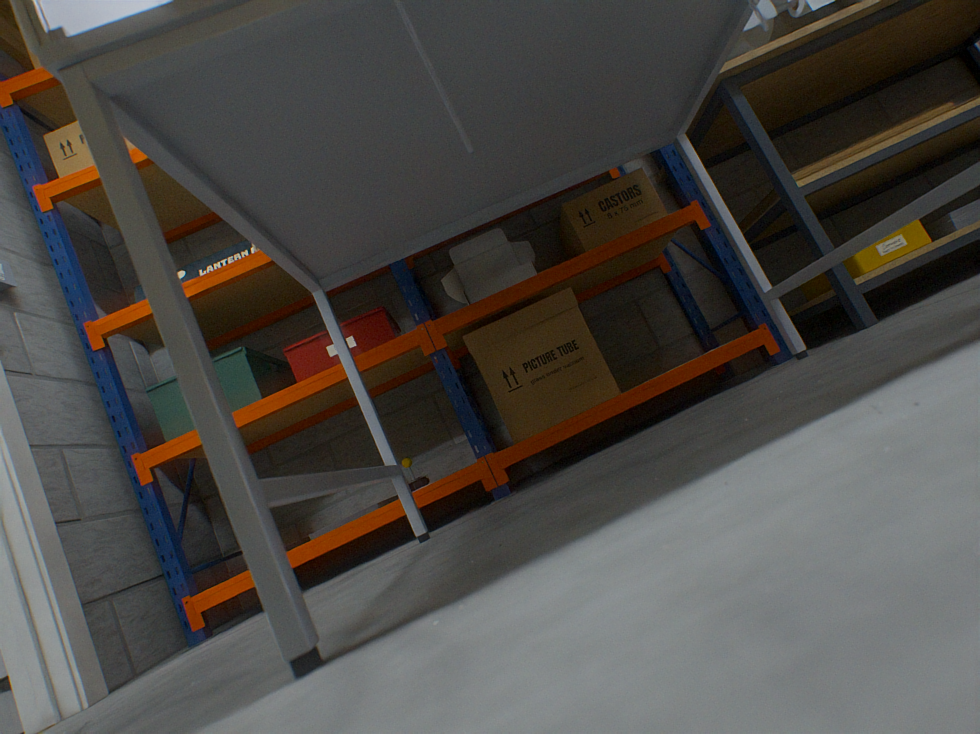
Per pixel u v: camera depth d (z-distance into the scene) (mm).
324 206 1145
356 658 508
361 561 1671
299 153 957
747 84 1655
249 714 492
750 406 978
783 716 175
